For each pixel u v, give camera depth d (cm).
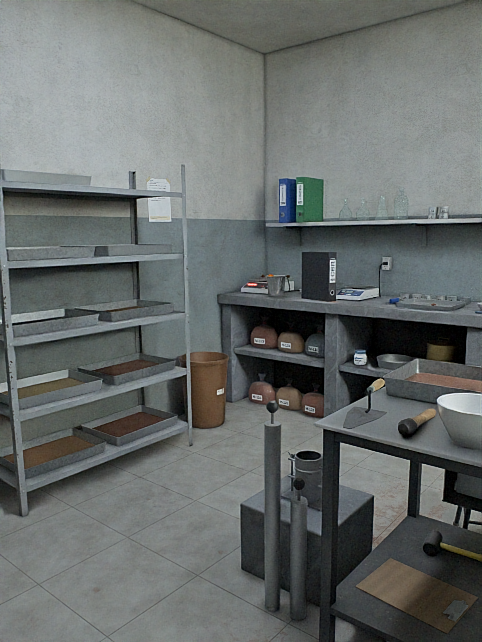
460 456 136.2
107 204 344.5
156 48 362.8
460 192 365.4
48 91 305.4
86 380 310.5
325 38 414.3
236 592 205.6
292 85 438.7
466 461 134.3
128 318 311.4
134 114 354.1
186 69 385.8
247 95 440.3
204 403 379.7
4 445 304.6
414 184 385.1
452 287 377.3
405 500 276.0
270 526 189.4
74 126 320.6
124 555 230.5
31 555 230.3
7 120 288.6
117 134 345.2
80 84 320.9
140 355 365.8
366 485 293.6
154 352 387.4
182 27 379.0
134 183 357.2
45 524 255.9
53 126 310.0
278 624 187.8
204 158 408.6
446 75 360.8
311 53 423.7
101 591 206.4
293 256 459.9
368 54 393.9
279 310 472.7
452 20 353.3
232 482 299.6
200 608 196.6
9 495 285.2
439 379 202.2
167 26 368.3
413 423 150.2
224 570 219.6
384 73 388.2
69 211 323.7
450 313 316.3
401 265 399.4
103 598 202.3
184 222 329.9
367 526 218.0
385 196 400.3
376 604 171.2
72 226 326.3
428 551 196.9
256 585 209.7
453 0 344.6
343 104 412.1
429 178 377.7
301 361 396.4
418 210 385.8
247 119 443.1
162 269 386.1
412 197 387.3
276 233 468.1
